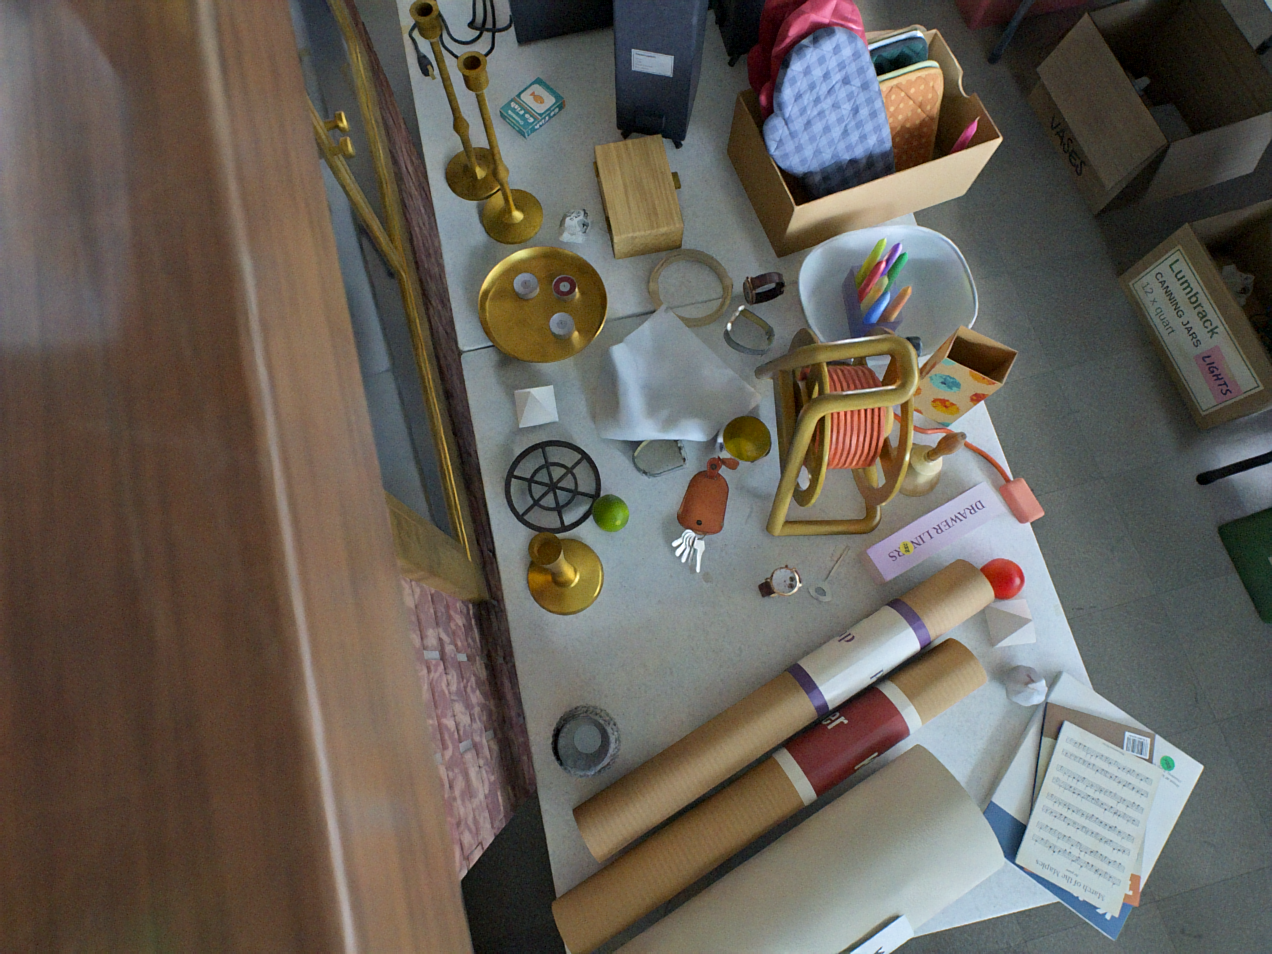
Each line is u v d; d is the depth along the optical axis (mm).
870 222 1115
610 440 1044
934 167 1028
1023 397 1840
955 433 880
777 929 772
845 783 922
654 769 873
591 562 986
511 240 1121
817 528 986
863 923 773
